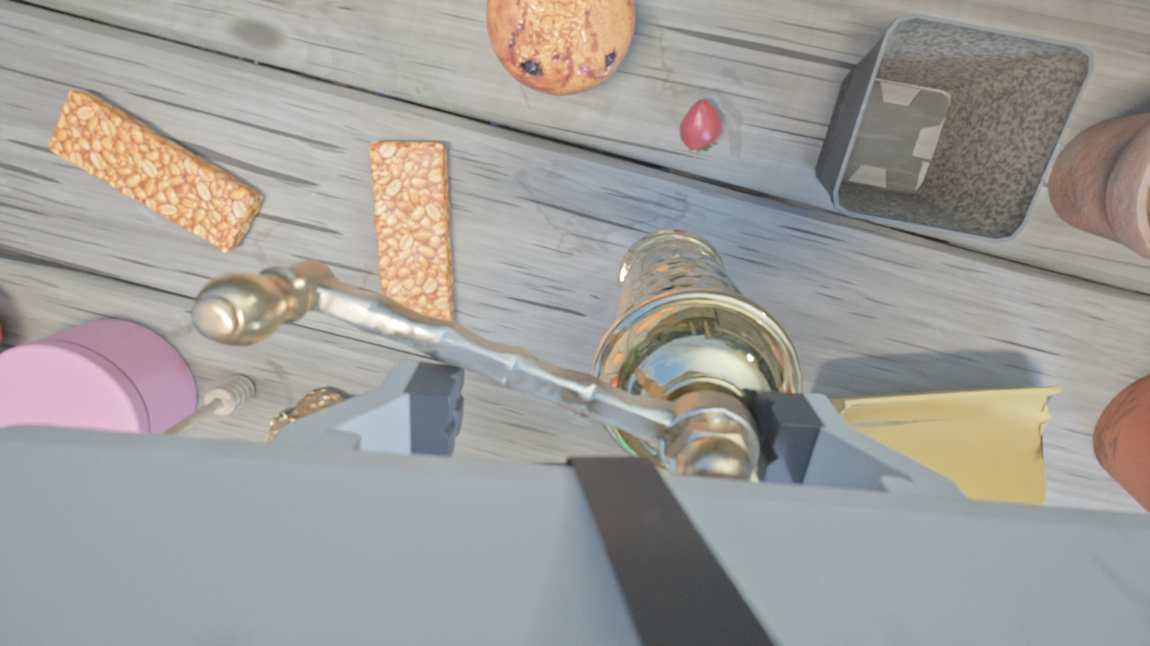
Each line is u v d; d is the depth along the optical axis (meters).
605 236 0.377
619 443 0.170
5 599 0.061
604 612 0.066
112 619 0.061
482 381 0.414
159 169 0.364
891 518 0.085
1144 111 0.338
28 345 0.360
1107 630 0.070
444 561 0.071
